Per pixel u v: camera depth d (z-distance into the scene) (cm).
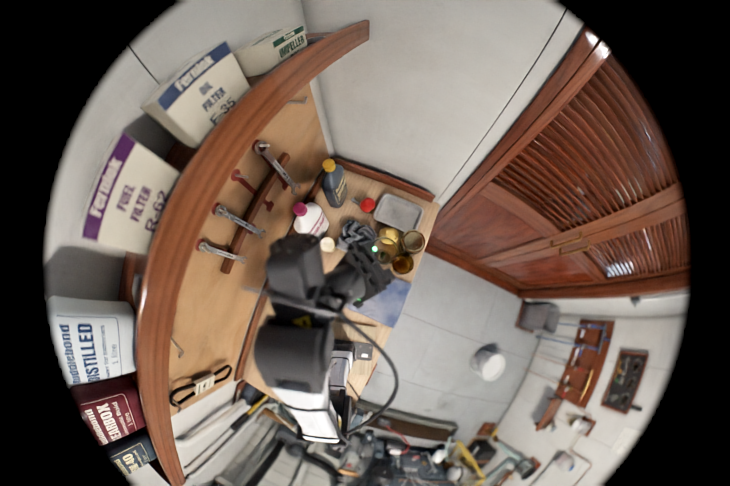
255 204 43.8
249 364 70.2
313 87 41.9
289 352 15.9
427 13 14.0
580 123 20.2
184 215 13.6
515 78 20.0
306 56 15.4
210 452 44.2
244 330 63.3
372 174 77.5
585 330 96.2
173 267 14.0
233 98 14.5
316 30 23.0
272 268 16.8
